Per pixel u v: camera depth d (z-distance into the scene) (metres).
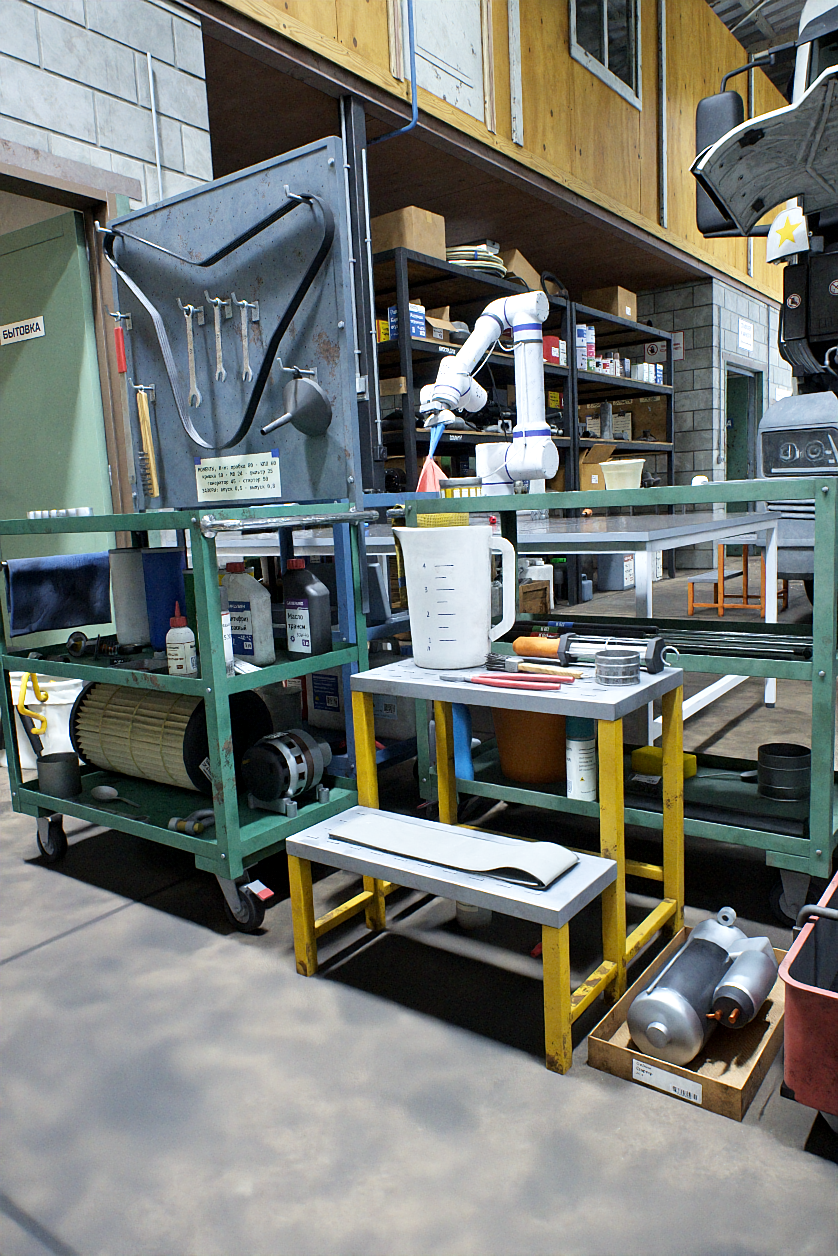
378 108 4.558
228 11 3.744
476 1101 1.257
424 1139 1.188
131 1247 1.037
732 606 5.716
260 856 1.812
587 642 2.023
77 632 2.228
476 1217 1.055
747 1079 1.203
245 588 1.945
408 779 2.726
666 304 8.916
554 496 1.816
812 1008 1.093
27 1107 1.293
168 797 2.134
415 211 4.987
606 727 1.399
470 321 6.867
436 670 1.717
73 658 2.213
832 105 3.521
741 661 1.639
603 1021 1.352
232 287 2.091
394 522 2.163
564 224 6.687
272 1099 1.283
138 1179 1.142
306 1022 1.470
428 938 1.731
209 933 1.797
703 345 8.761
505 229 6.738
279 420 1.896
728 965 1.396
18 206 4.312
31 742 2.995
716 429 8.919
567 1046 1.309
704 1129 1.180
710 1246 0.998
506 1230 1.034
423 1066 1.341
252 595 1.938
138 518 1.732
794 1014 1.111
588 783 1.930
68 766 2.161
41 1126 1.251
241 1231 1.052
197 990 1.585
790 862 1.641
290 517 1.697
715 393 8.829
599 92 6.465
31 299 3.598
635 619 2.223
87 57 3.230
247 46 3.882
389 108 4.584
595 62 6.397
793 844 1.633
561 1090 1.271
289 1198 1.098
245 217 2.034
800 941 1.199
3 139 2.995
